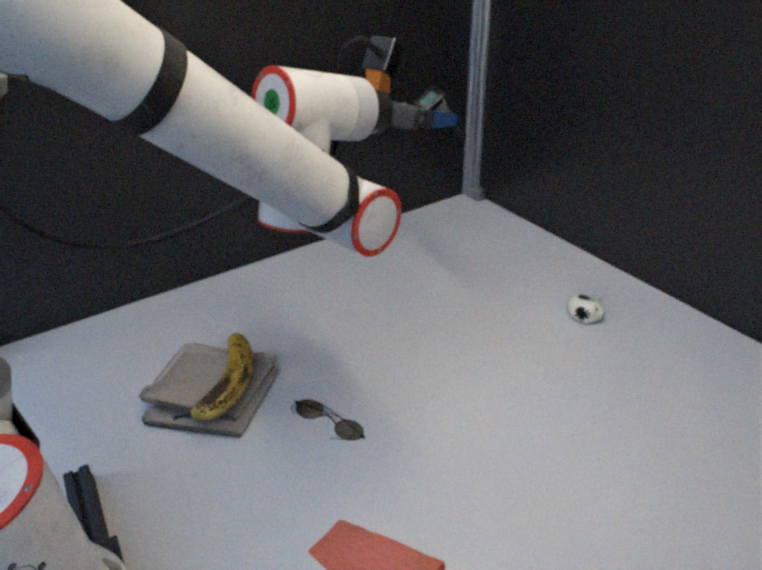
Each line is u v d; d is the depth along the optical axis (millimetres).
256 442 792
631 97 970
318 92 653
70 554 493
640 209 1027
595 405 824
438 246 1209
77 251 984
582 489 711
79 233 972
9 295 959
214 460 770
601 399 833
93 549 551
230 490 730
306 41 1027
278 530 681
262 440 795
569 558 639
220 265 1145
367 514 694
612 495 702
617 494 703
